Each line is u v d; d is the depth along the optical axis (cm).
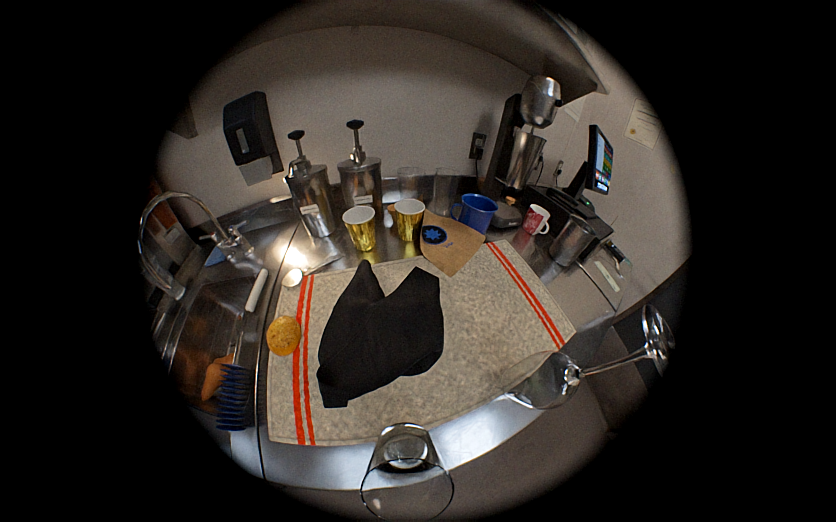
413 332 22.8
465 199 43.9
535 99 21.9
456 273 34.3
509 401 15.7
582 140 56.1
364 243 36.4
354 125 27.2
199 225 30.3
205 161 20.9
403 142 46.1
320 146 38.5
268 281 28.9
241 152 22.7
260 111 20.1
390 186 53.0
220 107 14.2
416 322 24.4
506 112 32.6
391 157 48.9
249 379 13.4
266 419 9.9
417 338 22.0
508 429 12.4
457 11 10.2
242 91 15.4
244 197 37.2
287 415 11.6
